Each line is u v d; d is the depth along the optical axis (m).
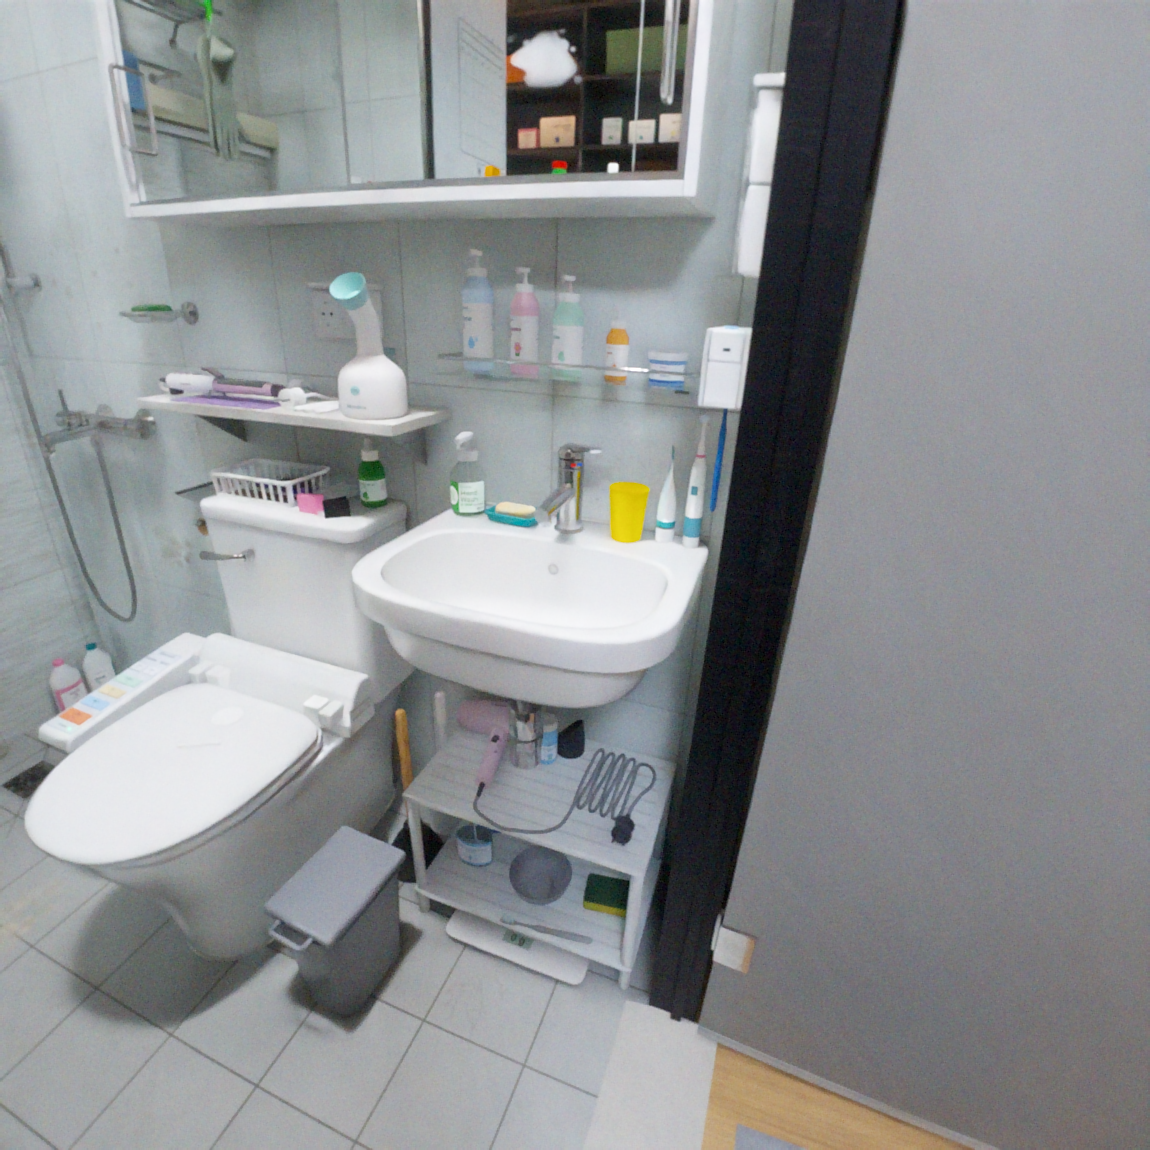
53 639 1.714
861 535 0.619
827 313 0.574
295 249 1.106
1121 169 0.434
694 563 0.941
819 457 0.935
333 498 1.100
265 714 1.106
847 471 0.602
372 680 1.216
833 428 0.593
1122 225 0.447
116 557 1.672
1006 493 0.550
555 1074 0.979
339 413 1.035
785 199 0.549
